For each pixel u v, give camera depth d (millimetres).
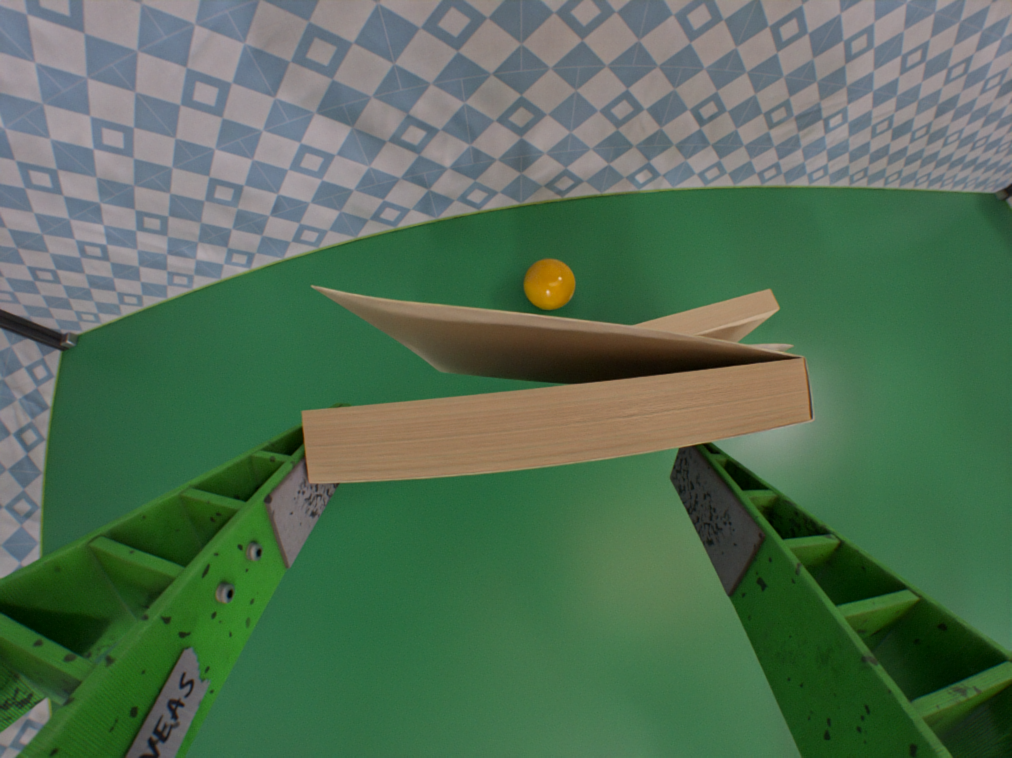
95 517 315
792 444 343
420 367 371
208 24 157
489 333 96
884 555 302
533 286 350
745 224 426
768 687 269
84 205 231
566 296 354
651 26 229
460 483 339
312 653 286
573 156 365
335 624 296
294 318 389
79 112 164
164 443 346
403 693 278
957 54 223
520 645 294
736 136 354
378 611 302
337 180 326
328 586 308
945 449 333
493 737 265
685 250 411
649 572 312
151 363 376
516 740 264
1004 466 321
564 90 284
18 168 172
